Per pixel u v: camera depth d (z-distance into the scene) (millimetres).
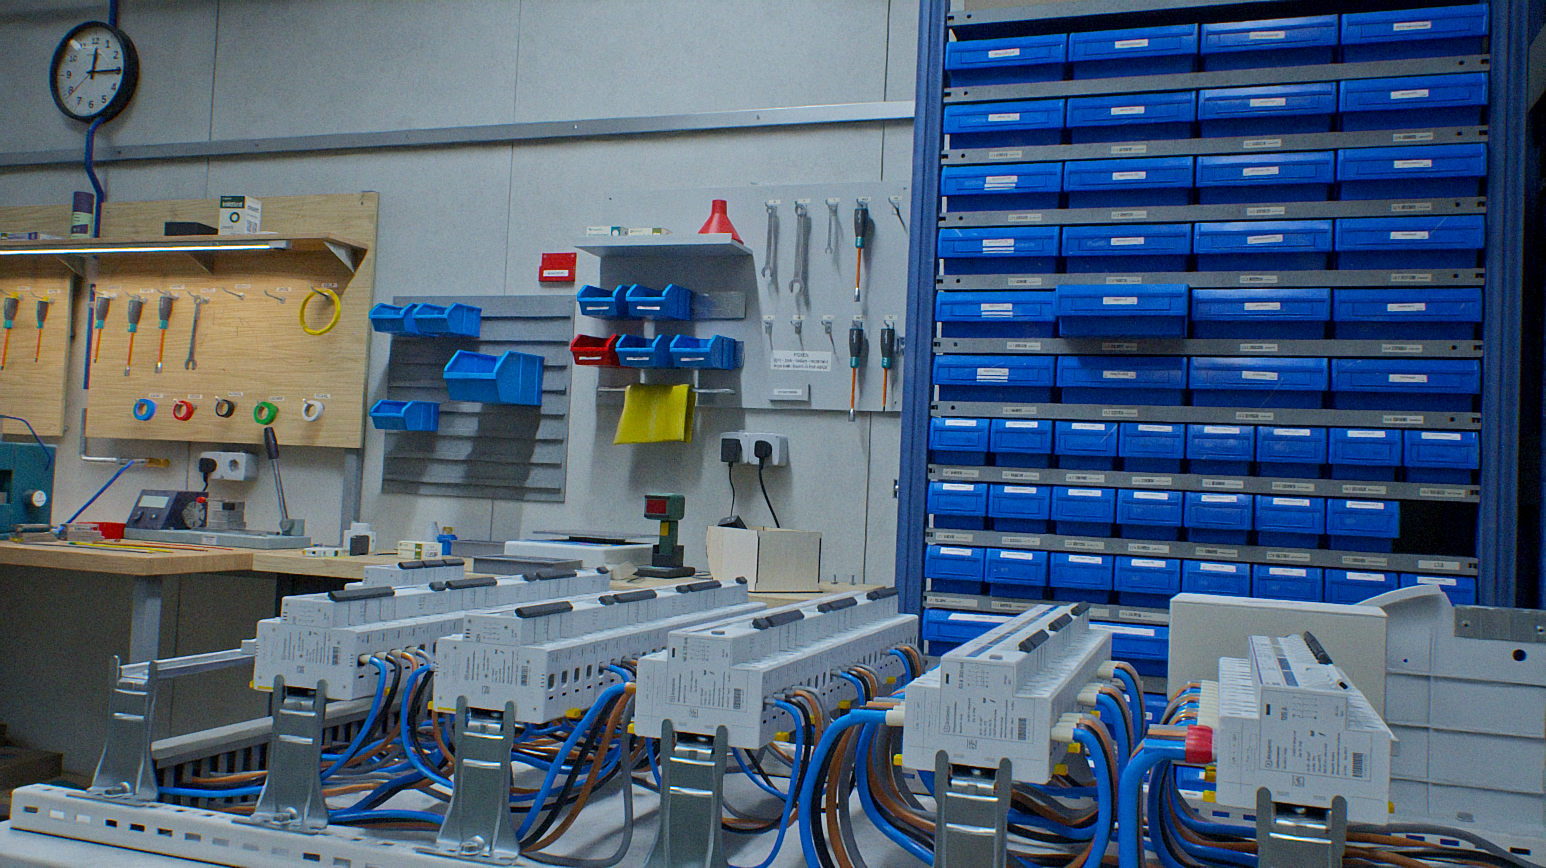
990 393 2455
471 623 857
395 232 3454
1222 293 2305
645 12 3240
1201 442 2302
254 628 3535
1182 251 2332
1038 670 827
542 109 3324
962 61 2483
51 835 934
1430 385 2185
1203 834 920
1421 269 2208
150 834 903
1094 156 2403
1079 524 2383
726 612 1143
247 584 3551
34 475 3180
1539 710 1049
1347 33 2261
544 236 3301
